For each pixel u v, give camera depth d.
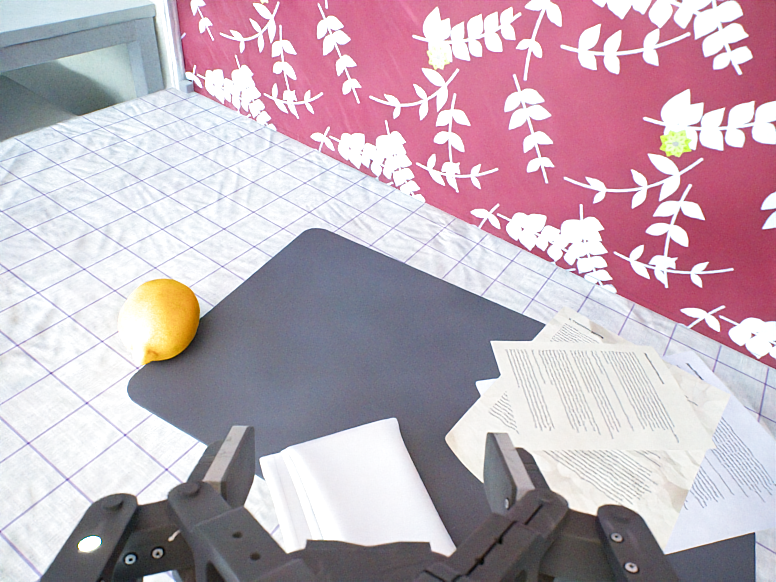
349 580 0.122
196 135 0.922
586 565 0.146
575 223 0.733
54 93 1.759
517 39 0.653
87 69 1.582
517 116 0.702
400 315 0.665
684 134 0.605
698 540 0.501
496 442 0.185
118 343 0.585
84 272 0.655
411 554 0.131
